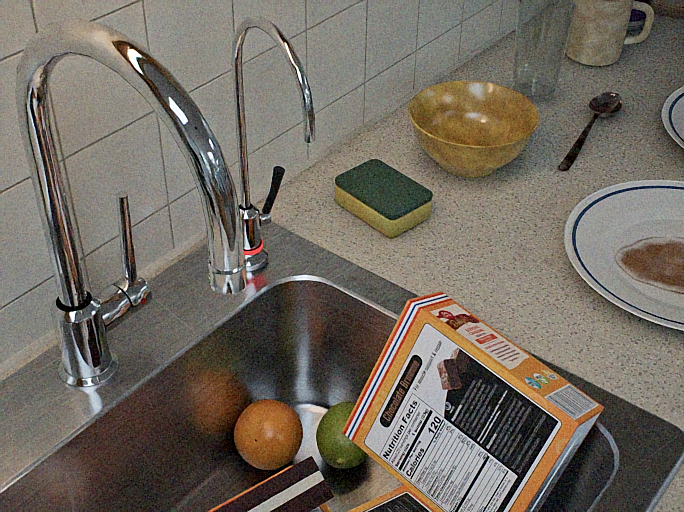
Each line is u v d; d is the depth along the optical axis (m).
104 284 0.924
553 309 0.928
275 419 0.949
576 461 0.848
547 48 1.361
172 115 0.568
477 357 0.803
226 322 0.913
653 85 1.278
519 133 1.122
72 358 0.821
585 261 0.959
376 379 0.865
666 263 0.975
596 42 1.293
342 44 1.081
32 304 0.858
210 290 0.942
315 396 1.046
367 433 0.876
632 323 0.913
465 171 1.084
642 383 0.852
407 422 0.850
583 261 0.958
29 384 0.842
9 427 0.804
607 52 1.303
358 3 1.073
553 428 0.770
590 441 0.826
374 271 0.971
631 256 0.984
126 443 0.857
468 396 0.812
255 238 0.951
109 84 0.826
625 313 0.924
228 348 0.930
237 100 0.859
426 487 0.845
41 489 0.790
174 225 0.973
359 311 0.946
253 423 0.950
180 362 0.878
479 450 0.811
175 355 0.873
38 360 0.863
